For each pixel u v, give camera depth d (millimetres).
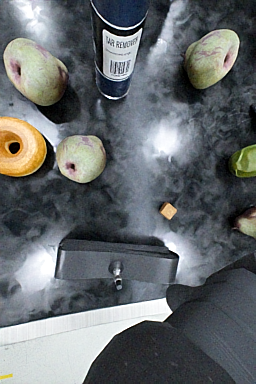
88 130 259
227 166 301
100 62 199
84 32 257
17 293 244
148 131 275
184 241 288
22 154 212
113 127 265
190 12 285
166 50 279
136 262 229
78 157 189
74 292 258
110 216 266
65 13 252
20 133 211
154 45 275
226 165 301
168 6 279
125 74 212
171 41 280
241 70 303
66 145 191
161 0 276
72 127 255
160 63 278
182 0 282
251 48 305
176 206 285
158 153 278
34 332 249
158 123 278
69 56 253
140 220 274
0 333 242
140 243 275
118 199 268
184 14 283
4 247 241
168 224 283
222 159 299
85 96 258
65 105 253
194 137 289
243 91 304
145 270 229
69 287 256
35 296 248
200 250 293
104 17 147
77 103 256
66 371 1049
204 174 293
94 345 1076
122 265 228
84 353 1066
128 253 228
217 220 299
